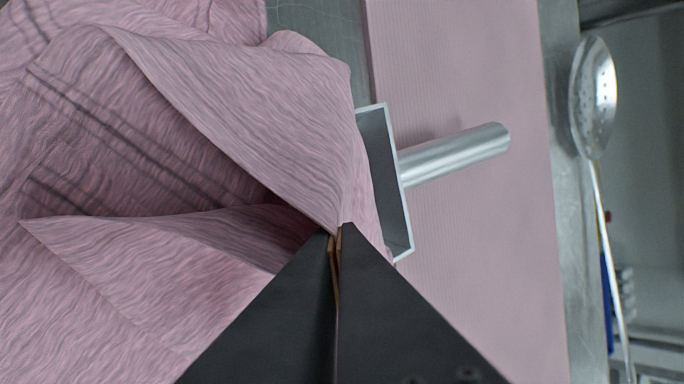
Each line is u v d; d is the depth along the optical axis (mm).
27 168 166
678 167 2008
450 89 353
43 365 169
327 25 279
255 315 91
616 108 2129
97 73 170
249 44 237
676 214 2039
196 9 190
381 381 63
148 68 153
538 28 450
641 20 2015
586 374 517
